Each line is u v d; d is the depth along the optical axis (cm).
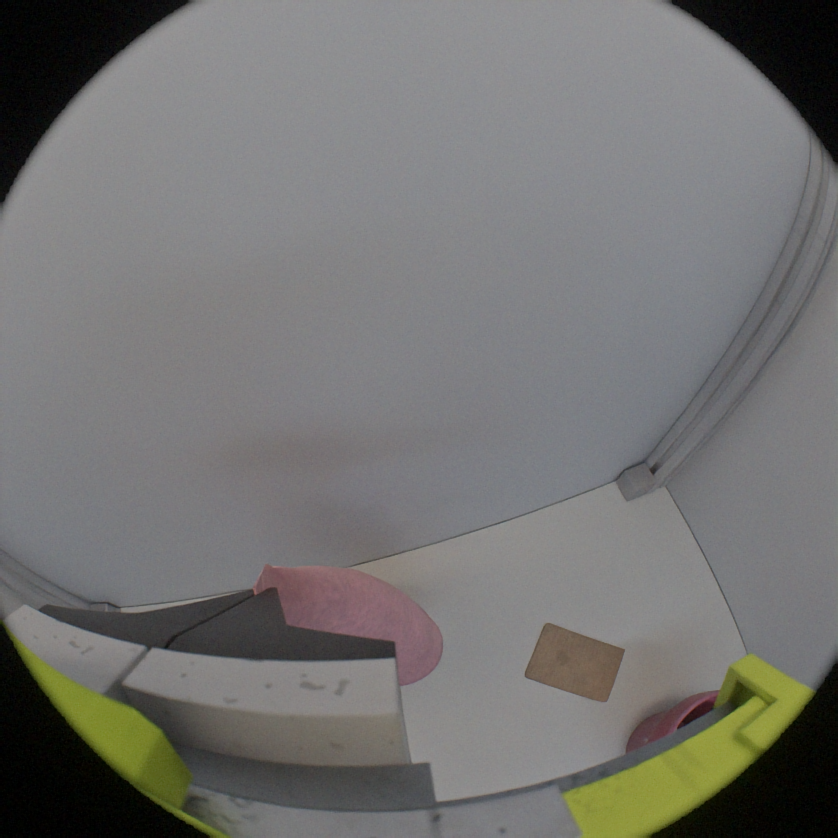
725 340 32.4
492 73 11.0
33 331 11.7
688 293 24.8
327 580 14.5
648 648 39.7
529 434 33.7
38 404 14.6
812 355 25.9
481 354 23.5
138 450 20.3
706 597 42.8
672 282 23.3
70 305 12.1
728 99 12.0
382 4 7.9
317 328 18.3
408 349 21.4
